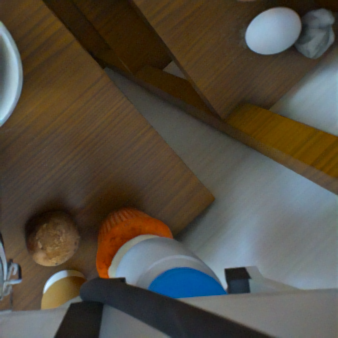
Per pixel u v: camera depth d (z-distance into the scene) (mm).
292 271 317
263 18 384
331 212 331
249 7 408
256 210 385
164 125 635
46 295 352
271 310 118
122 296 104
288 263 324
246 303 124
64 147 341
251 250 356
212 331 66
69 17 1023
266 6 413
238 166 447
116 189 370
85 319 116
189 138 557
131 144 360
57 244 330
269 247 346
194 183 395
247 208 394
